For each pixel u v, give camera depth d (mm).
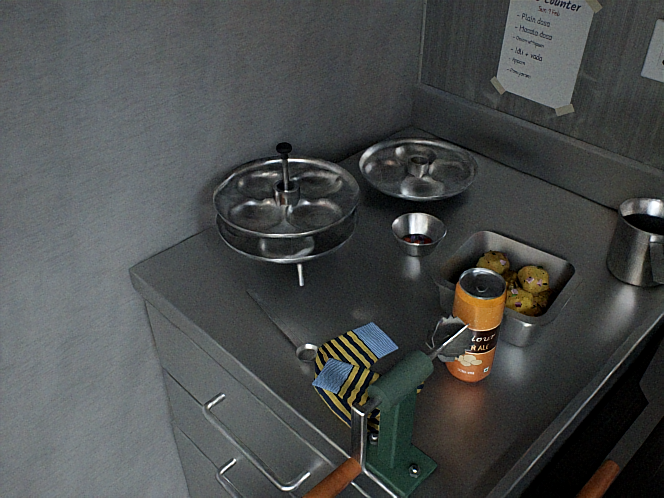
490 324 730
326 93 1149
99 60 821
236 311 904
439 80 1274
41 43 761
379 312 901
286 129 1117
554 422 685
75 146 849
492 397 781
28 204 837
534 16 1070
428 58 1269
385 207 1109
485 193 1142
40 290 907
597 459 683
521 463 645
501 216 1085
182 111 946
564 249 1012
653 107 997
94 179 891
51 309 934
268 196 976
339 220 877
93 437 1109
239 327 879
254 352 842
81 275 945
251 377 816
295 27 1030
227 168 1058
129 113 885
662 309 822
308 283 951
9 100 763
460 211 1097
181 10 873
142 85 880
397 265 983
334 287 944
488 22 1138
